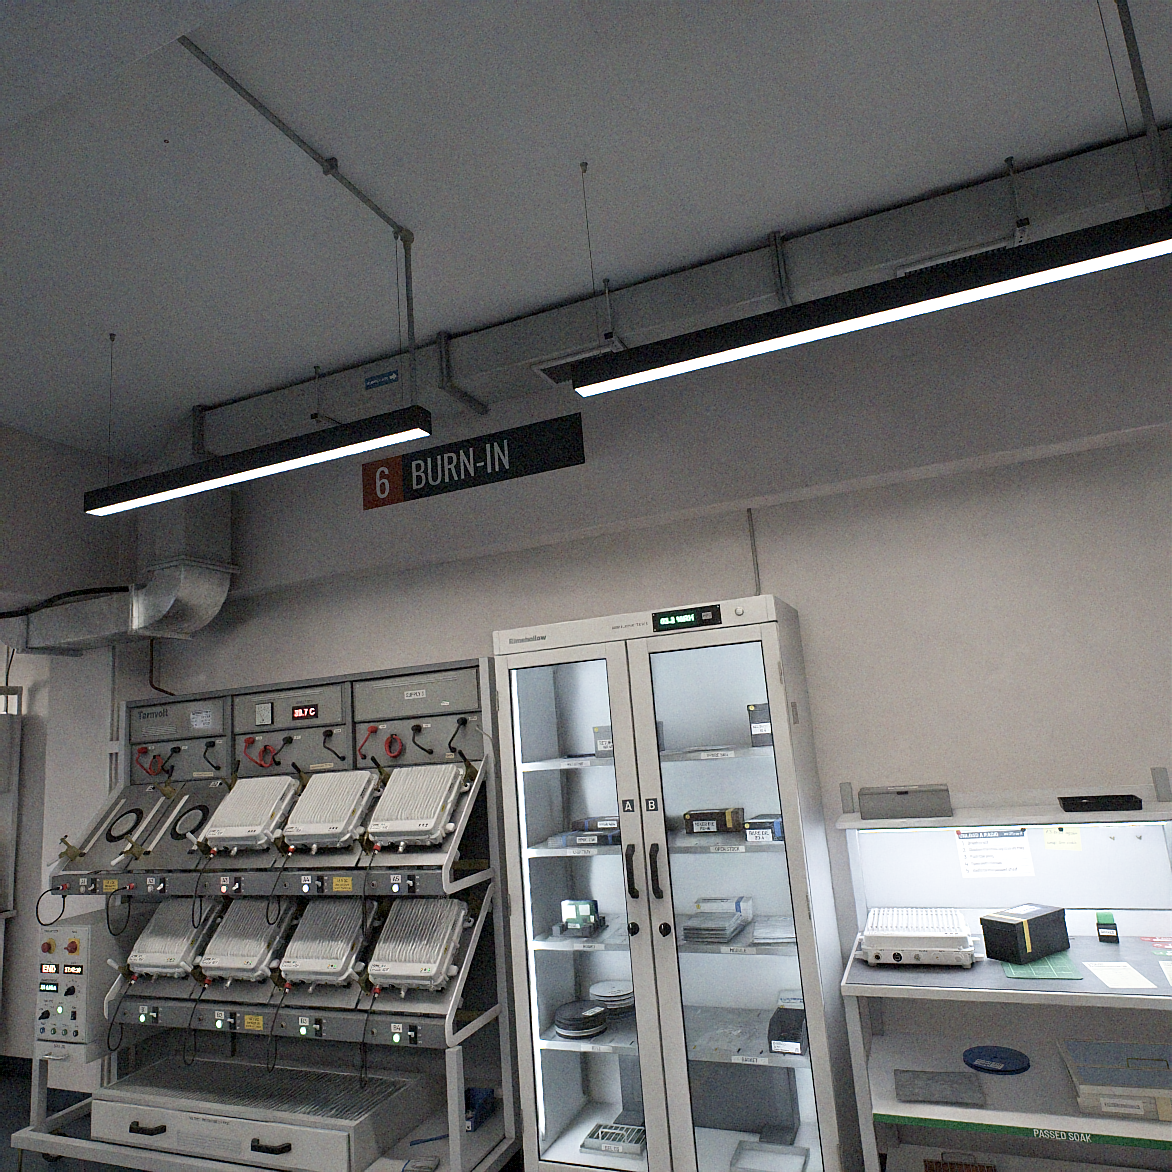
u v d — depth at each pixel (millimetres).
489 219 2511
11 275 2596
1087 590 2682
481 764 3043
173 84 1915
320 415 3336
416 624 3687
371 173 2267
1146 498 2653
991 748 2727
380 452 3712
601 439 3284
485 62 1925
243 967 3004
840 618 2973
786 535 3092
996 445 2711
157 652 4267
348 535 3718
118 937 3365
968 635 2801
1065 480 2751
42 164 2133
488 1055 2957
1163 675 2569
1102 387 2613
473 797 2950
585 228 2595
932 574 2873
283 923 3141
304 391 3433
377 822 2918
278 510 3903
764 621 2531
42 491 3827
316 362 3343
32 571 3730
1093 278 2666
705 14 1843
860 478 2870
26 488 3759
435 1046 2626
